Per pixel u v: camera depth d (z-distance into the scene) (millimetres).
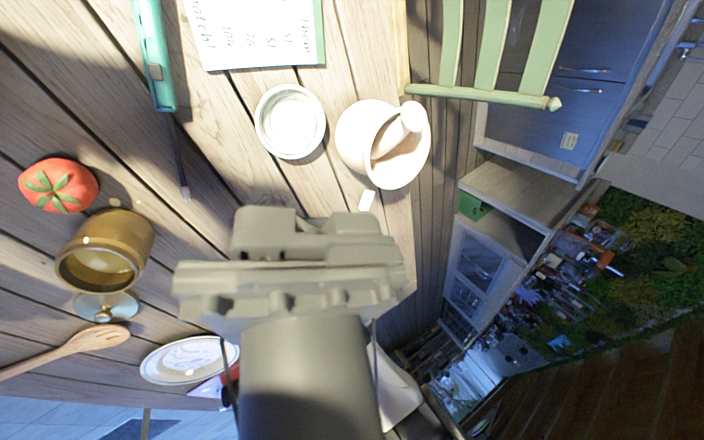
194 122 223
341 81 284
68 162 165
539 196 1559
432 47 1066
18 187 163
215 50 192
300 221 153
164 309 329
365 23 253
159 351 346
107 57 156
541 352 3179
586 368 2499
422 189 1730
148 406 437
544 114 1132
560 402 2705
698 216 1036
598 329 2056
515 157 1476
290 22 210
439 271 3021
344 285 69
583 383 2404
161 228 263
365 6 241
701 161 931
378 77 306
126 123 189
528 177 1732
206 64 195
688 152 962
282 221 69
